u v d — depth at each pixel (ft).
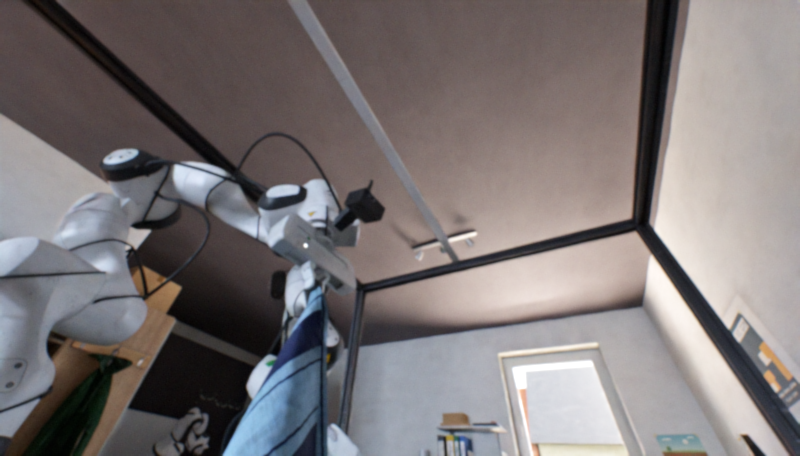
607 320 10.895
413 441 11.611
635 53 4.809
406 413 12.388
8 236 6.076
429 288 10.721
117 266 1.886
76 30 2.389
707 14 4.054
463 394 11.759
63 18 2.333
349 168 6.944
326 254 1.839
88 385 6.297
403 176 3.383
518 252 4.083
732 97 4.086
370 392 13.756
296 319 3.218
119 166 2.157
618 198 7.050
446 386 12.261
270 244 1.589
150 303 8.221
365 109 2.818
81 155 7.217
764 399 2.270
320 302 1.577
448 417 10.864
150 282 8.353
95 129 6.628
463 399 11.649
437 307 11.759
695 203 5.662
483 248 8.803
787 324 4.410
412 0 4.495
